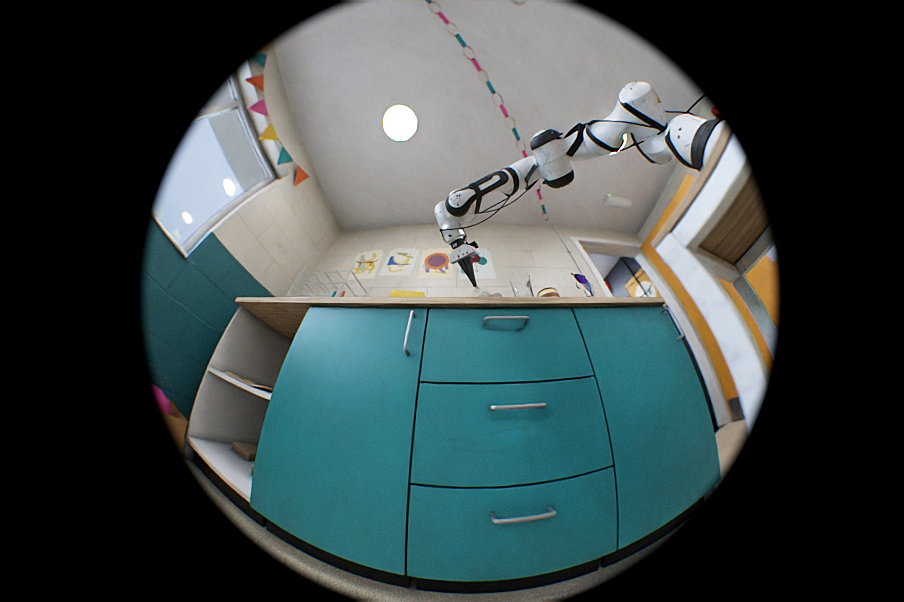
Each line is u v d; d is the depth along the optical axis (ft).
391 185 5.062
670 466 0.740
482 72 2.647
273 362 2.685
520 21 1.515
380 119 3.494
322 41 1.501
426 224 6.221
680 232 0.508
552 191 5.051
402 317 1.844
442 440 1.161
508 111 3.373
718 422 1.834
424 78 2.763
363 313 1.887
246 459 1.225
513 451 1.091
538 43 1.902
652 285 5.279
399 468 1.029
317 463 0.980
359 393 1.370
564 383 1.373
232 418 1.563
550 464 1.003
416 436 1.178
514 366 1.496
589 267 4.624
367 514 0.789
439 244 5.419
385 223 6.199
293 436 1.082
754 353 0.183
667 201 4.108
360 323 1.808
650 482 0.723
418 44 2.069
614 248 5.527
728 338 0.296
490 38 1.954
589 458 0.982
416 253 5.178
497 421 1.233
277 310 2.133
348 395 1.354
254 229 2.817
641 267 5.792
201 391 1.169
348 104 3.040
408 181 4.984
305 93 2.495
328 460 1.010
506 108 3.317
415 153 4.315
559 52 1.977
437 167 4.659
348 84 2.620
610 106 2.724
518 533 0.711
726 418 1.629
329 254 5.442
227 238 2.187
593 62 1.945
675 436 0.887
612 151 1.212
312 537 0.568
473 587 0.500
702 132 0.361
